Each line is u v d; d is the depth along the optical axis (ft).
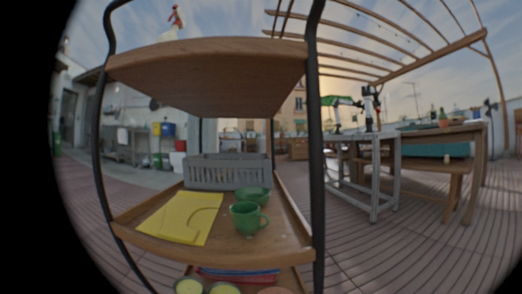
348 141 6.757
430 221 2.190
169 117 8.487
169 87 0.863
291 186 6.816
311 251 0.591
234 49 0.627
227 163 1.712
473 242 0.730
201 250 0.495
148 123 7.629
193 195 1.252
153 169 6.319
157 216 0.622
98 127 0.266
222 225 0.857
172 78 0.734
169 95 1.037
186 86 0.918
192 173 1.523
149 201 0.727
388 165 3.992
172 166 7.373
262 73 0.893
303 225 0.878
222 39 0.612
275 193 1.736
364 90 4.380
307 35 0.765
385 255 1.680
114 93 5.909
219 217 0.972
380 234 2.421
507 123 2.828
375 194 3.021
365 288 1.013
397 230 2.372
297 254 0.566
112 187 1.825
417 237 1.849
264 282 0.971
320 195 0.646
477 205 1.623
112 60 0.316
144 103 7.617
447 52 6.899
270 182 1.852
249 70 0.831
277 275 1.146
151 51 0.460
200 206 1.065
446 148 6.978
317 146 0.679
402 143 3.858
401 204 3.597
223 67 0.746
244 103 1.630
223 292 0.539
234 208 0.888
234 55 0.644
